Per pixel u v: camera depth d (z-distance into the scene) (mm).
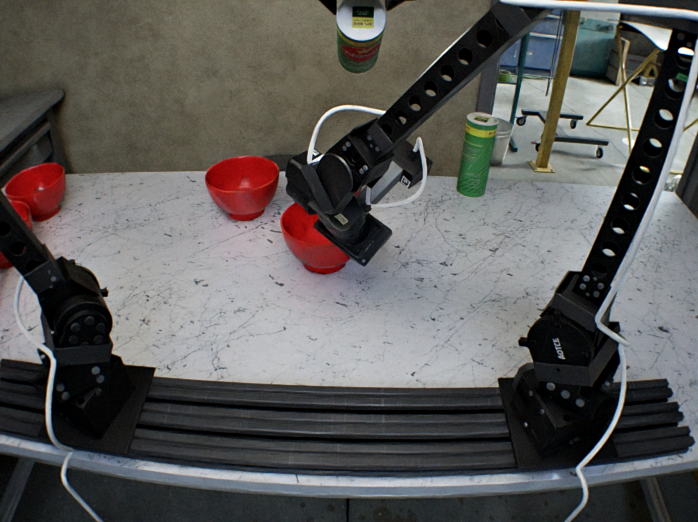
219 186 994
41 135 1394
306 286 832
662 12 262
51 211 966
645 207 388
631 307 812
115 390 558
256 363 697
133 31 1421
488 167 1039
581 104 4016
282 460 546
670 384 674
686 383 674
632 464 569
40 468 1285
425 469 553
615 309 808
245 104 1617
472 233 971
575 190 1132
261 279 841
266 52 1508
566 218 1031
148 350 702
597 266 470
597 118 3774
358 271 867
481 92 1607
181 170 1761
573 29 2401
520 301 819
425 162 693
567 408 531
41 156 1451
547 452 544
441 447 567
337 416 598
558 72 2582
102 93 1546
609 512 1268
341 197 601
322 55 1525
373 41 622
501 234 972
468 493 597
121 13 1377
